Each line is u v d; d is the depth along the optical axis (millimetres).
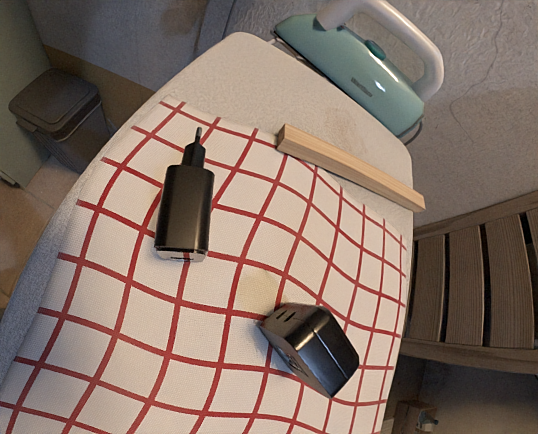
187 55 425
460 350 405
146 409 94
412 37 202
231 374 122
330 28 233
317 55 265
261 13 307
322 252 177
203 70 178
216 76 183
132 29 371
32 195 670
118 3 306
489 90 266
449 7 192
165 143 144
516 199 413
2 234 568
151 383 101
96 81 555
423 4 207
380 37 284
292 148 180
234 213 153
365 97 283
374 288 192
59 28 360
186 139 152
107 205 117
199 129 124
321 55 263
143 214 126
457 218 586
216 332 126
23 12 274
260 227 159
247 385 124
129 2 305
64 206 105
